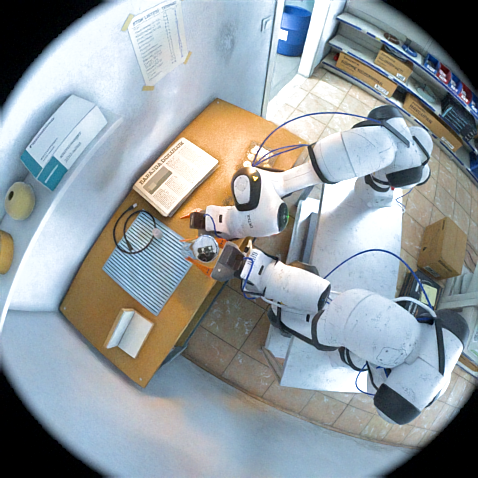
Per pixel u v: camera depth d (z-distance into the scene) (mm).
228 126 1024
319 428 1351
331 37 1995
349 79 2288
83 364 651
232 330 1651
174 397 889
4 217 400
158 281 852
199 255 579
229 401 1192
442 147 2132
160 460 430
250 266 498
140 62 554
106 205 853
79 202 698
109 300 827
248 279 495
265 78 1422
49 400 358
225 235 662
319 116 2132
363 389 845
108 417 484
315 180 606
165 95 773
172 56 647
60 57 310
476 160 1946
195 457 529
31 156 365
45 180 379
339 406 1506
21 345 440
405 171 473
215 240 594
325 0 1242
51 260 678
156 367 775
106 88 519
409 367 280
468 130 1584
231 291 1717
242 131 1019
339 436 1292
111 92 546
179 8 484
